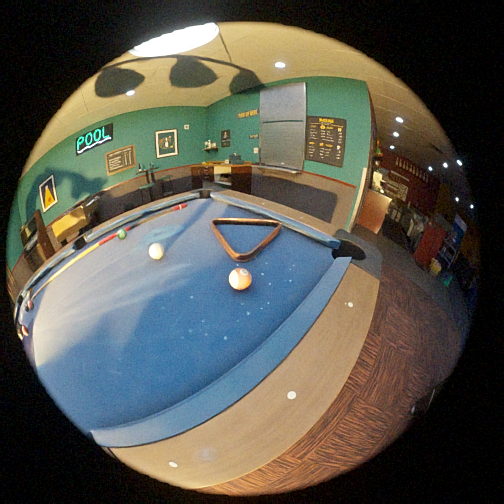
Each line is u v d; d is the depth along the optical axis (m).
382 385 0.476
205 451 0.071
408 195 2.983
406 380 0.365
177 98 1.791
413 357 0.502
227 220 0.678
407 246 2.206
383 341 0.792
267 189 2.895
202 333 0.289
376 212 2.332
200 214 0.796
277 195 2.786
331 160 1.679
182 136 2.966
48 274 0.330
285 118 1.719
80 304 0.278
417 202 2.711
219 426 0.116
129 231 0.668
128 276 0.407
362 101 0.682
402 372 0.460
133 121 1.792
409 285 1.255
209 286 0.396
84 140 1.088
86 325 0.232
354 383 0.596
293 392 0.161
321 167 1.869
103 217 2.593
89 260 0.462
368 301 0.290
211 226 0.659
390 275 1.453
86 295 0.313
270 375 0.189
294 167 2.180
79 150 1.140
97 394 0.101
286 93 1.353
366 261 0.418
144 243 0.566
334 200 1.983
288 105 1.511
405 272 1.481
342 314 0.272
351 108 0.907
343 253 0.572
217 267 0.456
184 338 0.275
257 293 0.380
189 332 0.287
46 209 0.990
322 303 0.301
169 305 0.339
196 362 0.236
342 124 1.196
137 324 0.282
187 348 0.258
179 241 0.573
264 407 0.145
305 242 0.581
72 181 1.430
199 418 0.124
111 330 0.250
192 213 0.812
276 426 0.115
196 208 0.879
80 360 0.144
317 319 0.270
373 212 2.393
